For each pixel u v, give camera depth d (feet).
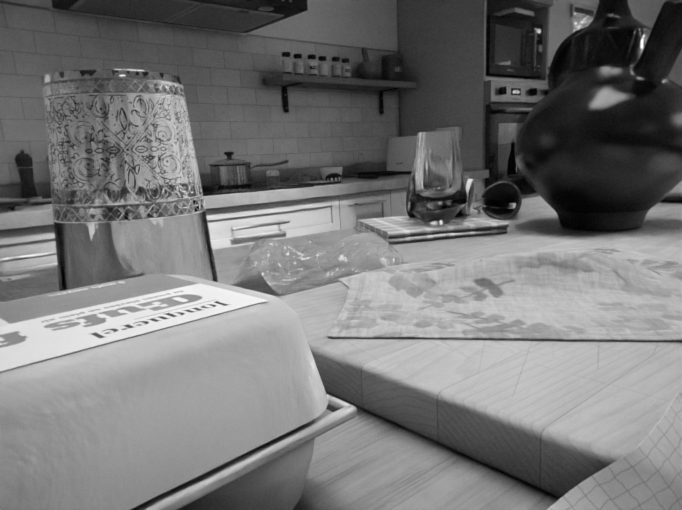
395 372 0.767
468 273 1.170
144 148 0.818
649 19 17.034
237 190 6.697
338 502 0.610
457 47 9.466
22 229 5.037
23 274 1.712
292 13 7.346
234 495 0.520
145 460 0.434
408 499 0.609
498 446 0.641
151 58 7.524
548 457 0.595
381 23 10.140
